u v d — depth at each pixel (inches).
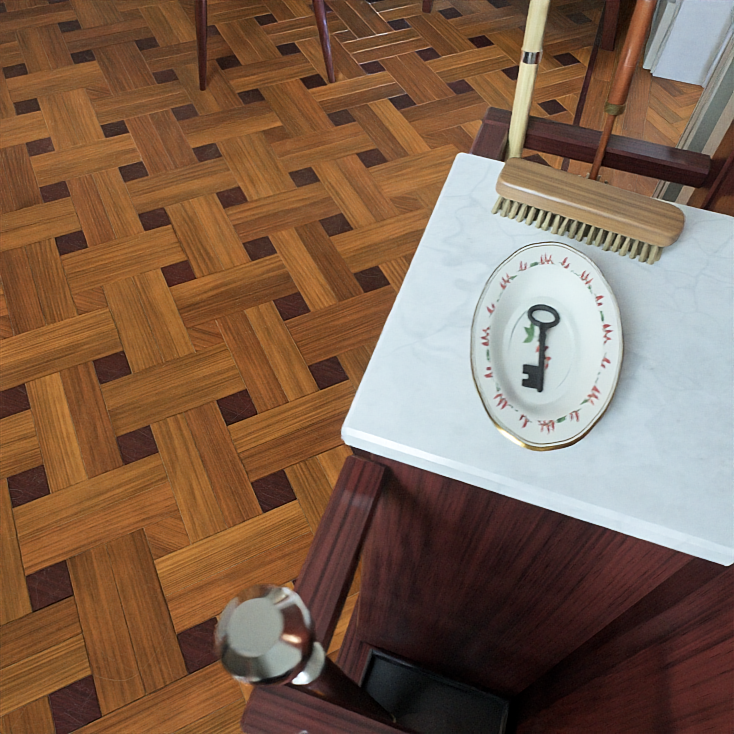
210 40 95.03
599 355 21.17
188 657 46.87
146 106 85.15
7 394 59.08
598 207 24.08
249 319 65.09
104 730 44.05
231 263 69.45
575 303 22.89
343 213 74.58
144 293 66.60
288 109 85.86
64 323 64.00
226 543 51.81
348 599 49.62
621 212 23.97
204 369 61.42
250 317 65.25
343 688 18.86
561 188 24.64
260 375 61.24
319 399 59.93
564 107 88.38
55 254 69.31
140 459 56.05
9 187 75.21
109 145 80.22
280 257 70.52
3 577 49.68
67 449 56.10
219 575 50.33
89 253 69.57
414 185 77.86
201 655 46.98
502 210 25.97
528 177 24.95
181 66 90.86
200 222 72.91
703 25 86.70
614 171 81.08
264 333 64.14
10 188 75.07
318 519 53.23
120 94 86.50
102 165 77.99
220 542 51.84
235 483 54.81
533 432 19.25
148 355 62.13
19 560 50.47
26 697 45.04
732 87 47.14
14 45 92.47
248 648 10.94
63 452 55.92
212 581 50.05
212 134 82.21
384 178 78.41
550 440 19.07
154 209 73.90
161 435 57.21
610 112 31.62
